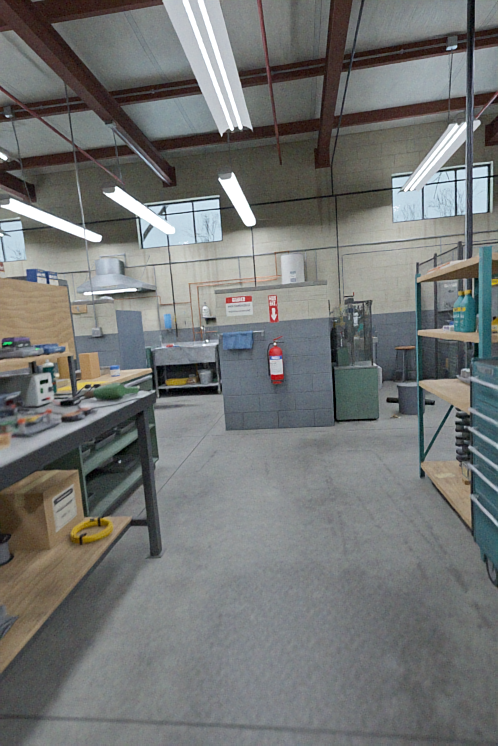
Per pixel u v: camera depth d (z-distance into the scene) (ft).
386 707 4.322
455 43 15.699
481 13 14.683
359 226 24.068
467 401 7.292
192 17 8.926
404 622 5.457
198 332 26.030
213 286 25.583
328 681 4.666
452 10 14.374
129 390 6.858
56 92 17.399
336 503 9.029
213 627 5.613
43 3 12.839
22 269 26.955
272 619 5.677
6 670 4.382
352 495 9.372
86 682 4.908
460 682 4.551
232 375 15.646
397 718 4.201
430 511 8.378
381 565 6.706
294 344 15.199
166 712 4.447
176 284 25.851
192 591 6.402
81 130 20.530
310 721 4.230
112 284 23.979
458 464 9.715
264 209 24.588
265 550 7.384
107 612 6.083
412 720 4.172
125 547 7.859
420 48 15.919
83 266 26.428
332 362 17.997
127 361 17.385
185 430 16.469
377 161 23.486
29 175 26.051
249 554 7.295
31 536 6.518
